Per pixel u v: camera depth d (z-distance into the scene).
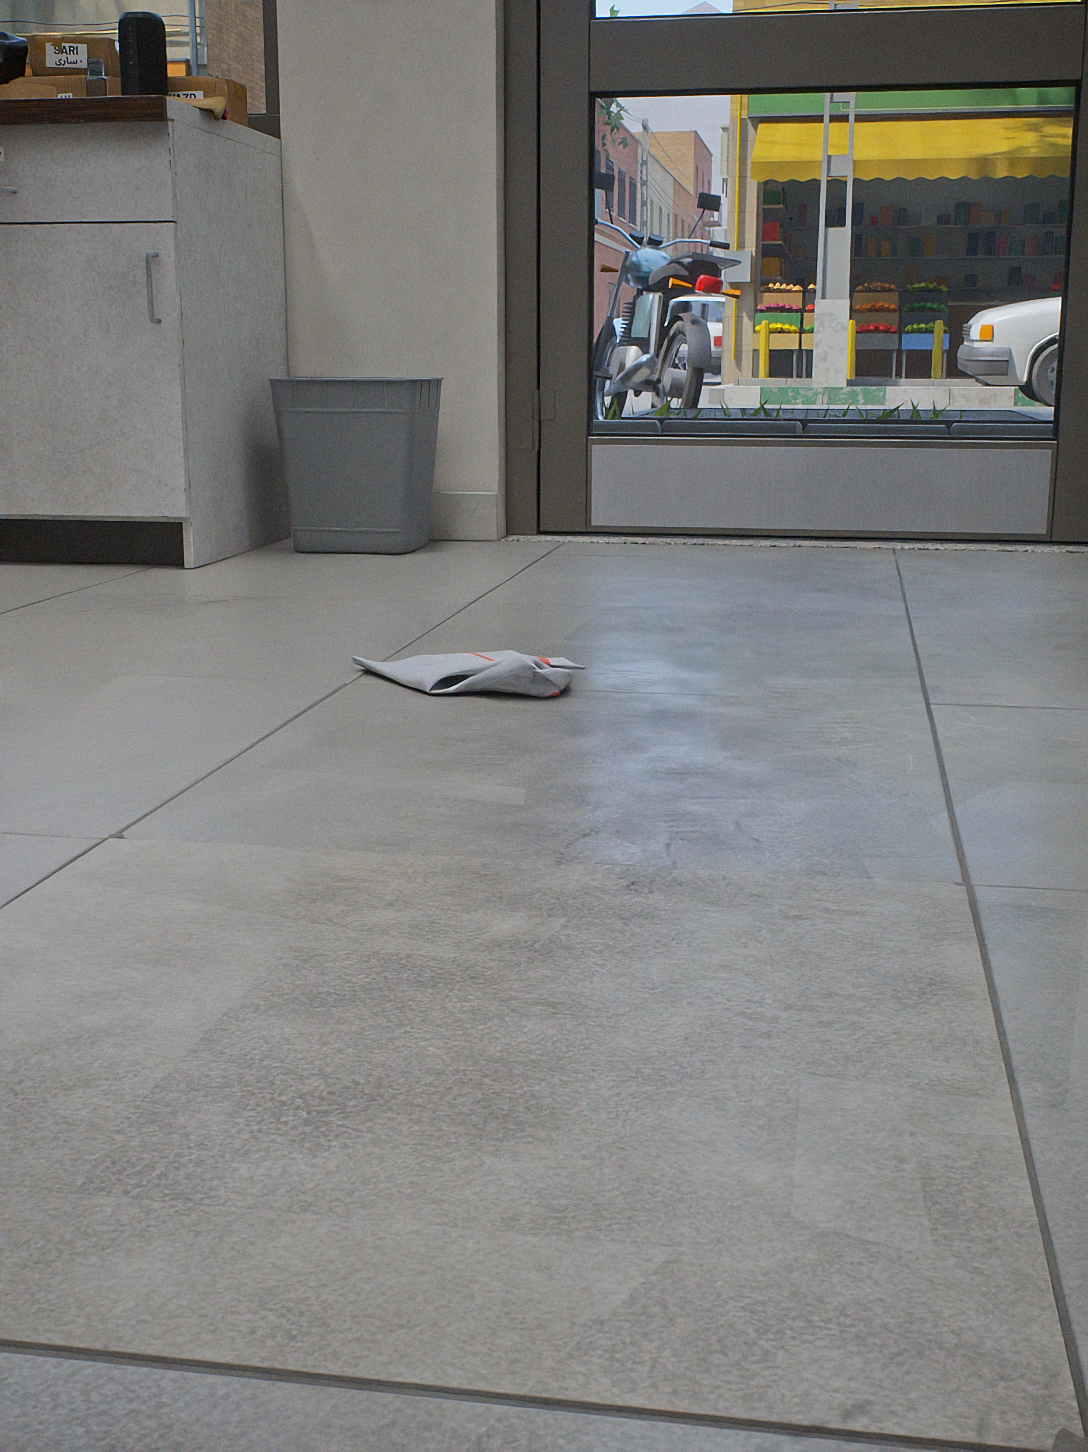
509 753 1.462
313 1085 0.794
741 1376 0.568
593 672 1.838
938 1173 0.710
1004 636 2.079
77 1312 0.605
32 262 2.638
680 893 1.079
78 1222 0.667
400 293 3.068
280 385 2.858
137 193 2.587
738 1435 0.539
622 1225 0.667
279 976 0.933
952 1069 0.813
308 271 3.089
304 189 3.057
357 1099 0.778
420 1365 0.574
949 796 1.329
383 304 3.078
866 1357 0.579
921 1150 0.730
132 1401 0.553
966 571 2.707
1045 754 1.465
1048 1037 0.854
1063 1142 0.740
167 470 2.674
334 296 3.090
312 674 1.825
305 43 3.001
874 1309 0.608
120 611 2.271
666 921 1.025
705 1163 0.718
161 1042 0.843
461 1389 0.562
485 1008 0.888
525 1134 0.744
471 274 3.039
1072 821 1.254
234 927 1.013
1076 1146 0.736
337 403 2.851
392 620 2.195
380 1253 0.645
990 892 1.085
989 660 1.914
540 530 3.198
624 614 2.248
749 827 1.235
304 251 3.082
